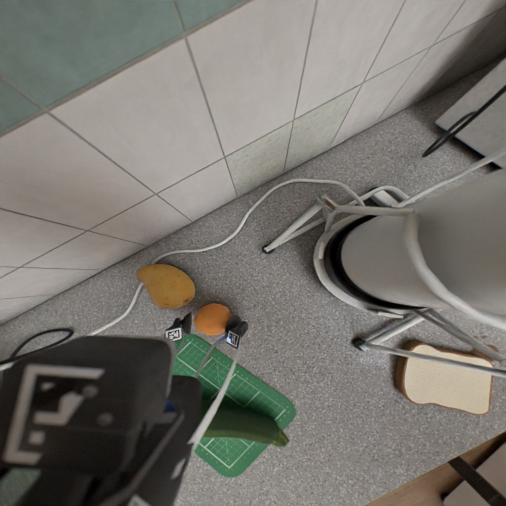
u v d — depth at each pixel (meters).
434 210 0.117
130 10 0.087
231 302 0.290
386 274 0.155
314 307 0.276
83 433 0.056
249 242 0.303
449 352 0.238
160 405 0.072
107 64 0.099
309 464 0.244
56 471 0.055
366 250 0.173
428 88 0.295
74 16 0.081
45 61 0.088
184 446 0.087
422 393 0.233
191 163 0.194
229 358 0.274
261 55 0.132
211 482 0.251
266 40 0.125
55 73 0.093
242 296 0.290
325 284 0.248
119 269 0.318
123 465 0.055
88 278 0.327
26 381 0.059
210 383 0.270
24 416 0.058
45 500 0.052
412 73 0.238
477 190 0.098
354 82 0.202
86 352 0.066
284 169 0.308
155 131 0.145
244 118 0.175
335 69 0.174
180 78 0.121
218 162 0.213
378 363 0.256
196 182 0.227
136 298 0.301
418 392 0.234
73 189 0.156
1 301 0.257
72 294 0.318
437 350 0.240
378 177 0.301
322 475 0.240
